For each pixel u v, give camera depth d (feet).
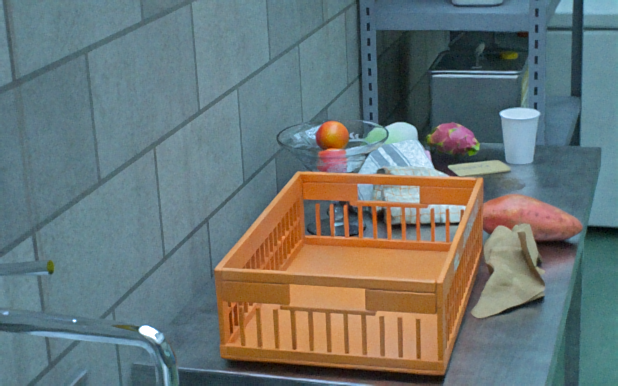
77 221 5.682
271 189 8.420
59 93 5.457
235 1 7.561
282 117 8.579
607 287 14.139
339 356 6.003
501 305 6.639
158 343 4.074
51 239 5.451
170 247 6.759
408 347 6.157
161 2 6.483
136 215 6.308
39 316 4.192
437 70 10.574
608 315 13.415
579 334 9.786
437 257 7.289
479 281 7.038
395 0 10.841
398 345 5.909
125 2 6.062
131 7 6.131
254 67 7.960
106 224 5.976
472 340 6.309
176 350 6.358
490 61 10.893
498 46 11.384
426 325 6.394
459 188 7.223
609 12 14.707
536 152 9.365
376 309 5.871
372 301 5.862
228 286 6.035
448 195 7.252
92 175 5.807
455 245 6.179
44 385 5.453
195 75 6.990
